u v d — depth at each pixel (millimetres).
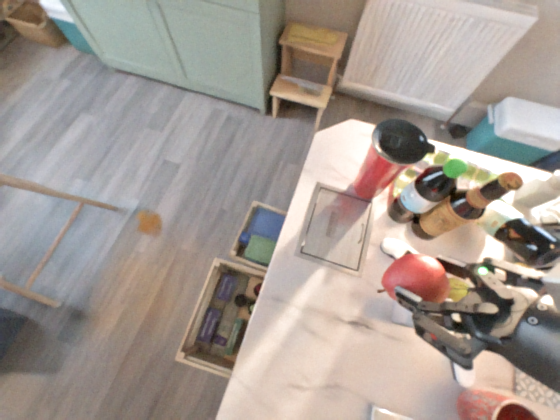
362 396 444
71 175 1602
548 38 1281
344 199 585
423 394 448
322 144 643
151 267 1405
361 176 528
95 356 1238
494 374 463
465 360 223
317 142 645
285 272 520
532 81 1474
